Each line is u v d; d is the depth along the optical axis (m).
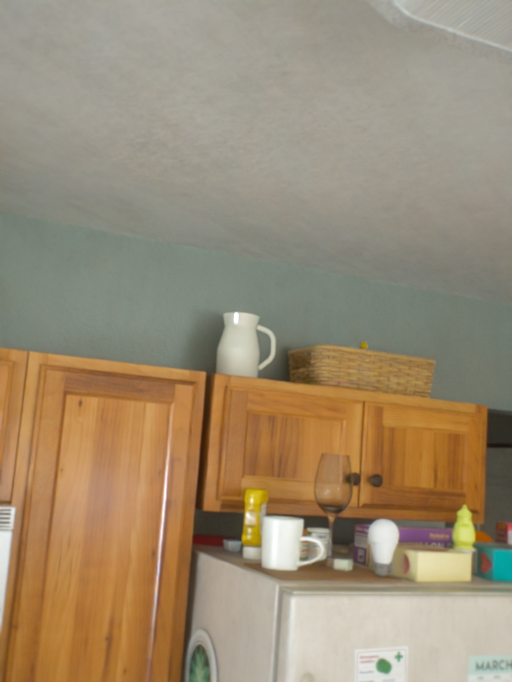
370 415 1.897
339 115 1.258
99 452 1.639
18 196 1.791
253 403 1.780
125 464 1.657
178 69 1.147
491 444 3.975
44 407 1.597
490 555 1.615
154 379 1.699
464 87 1.138
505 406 2.469
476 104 1.187
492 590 1.474
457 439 1.999
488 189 1.531
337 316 2.265
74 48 1.109
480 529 3.634
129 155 1.494
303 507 1.823
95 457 1.634
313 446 1.836
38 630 1.548
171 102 1.256
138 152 1.475
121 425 1.663
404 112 1.231
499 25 0.844
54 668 1.557
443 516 1.972
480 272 2.153
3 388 1.570
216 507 1.740
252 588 1.441
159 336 2.048
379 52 1.060
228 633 1.517
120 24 1.038
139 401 1.681
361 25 0.998
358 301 2.299
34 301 1.932
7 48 1.123
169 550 1.667
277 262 2.207
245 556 1.667
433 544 1.767
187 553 1.702
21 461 1.588
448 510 1.961
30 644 1.538
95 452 1.635
